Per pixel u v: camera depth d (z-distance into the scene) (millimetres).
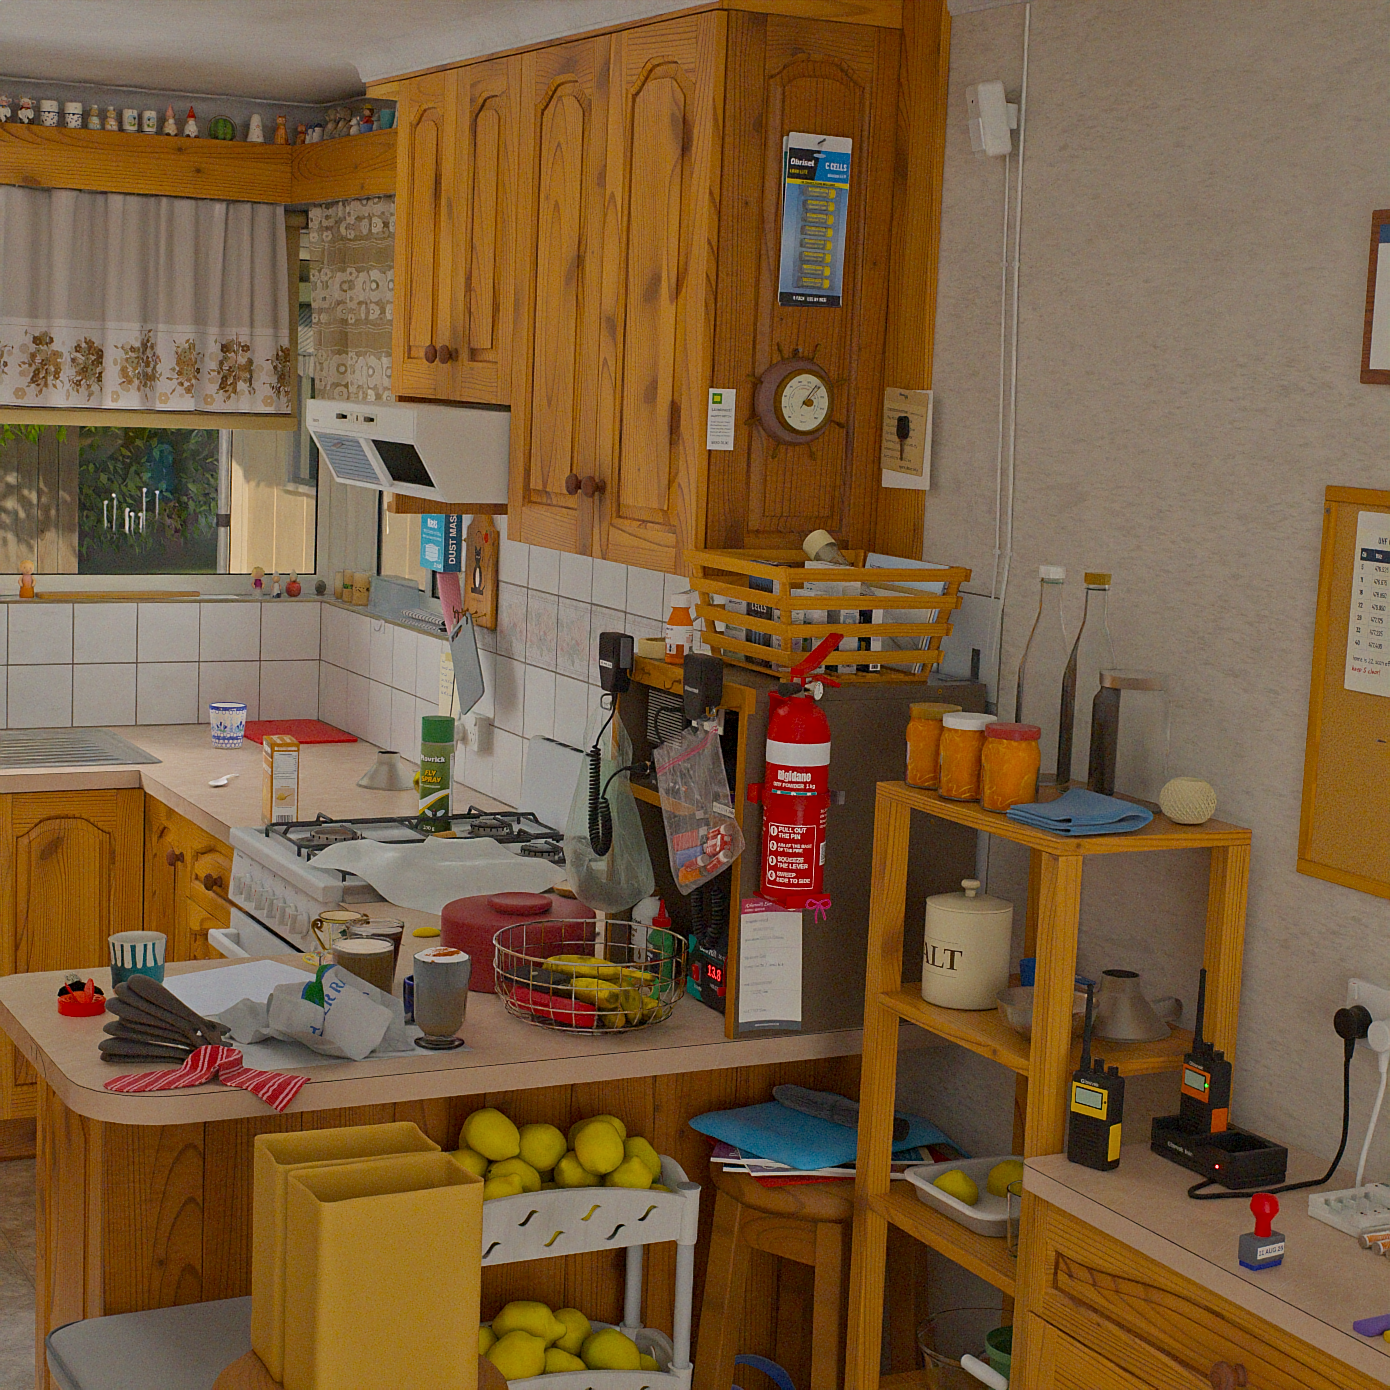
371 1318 2647
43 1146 3676
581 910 3800
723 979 3589
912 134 3759
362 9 4308
